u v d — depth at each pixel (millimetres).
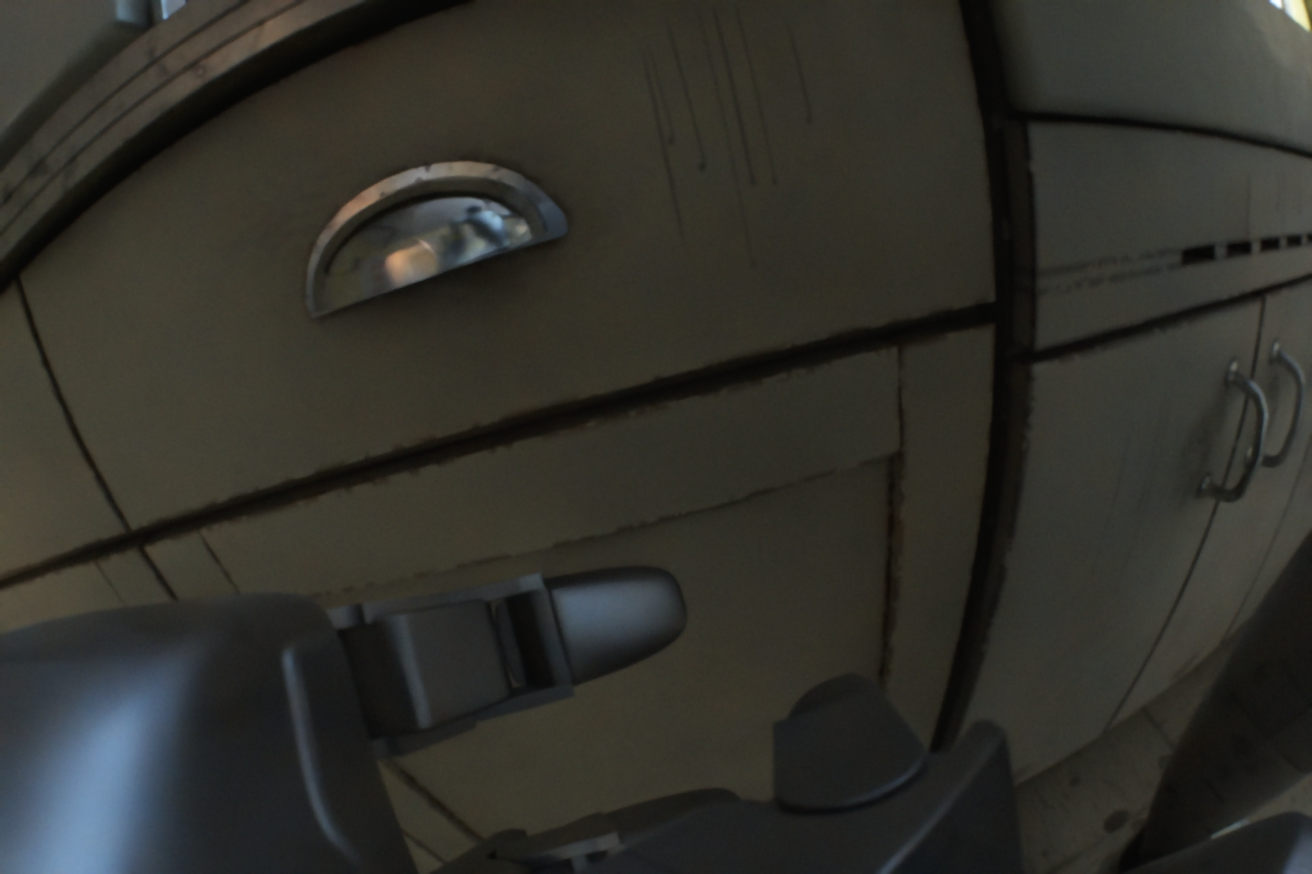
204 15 107
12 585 215
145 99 114
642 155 176
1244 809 126
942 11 156
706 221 189
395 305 187
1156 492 279
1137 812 427
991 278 210
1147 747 500
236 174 154
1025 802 529
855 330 214
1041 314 208
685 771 357
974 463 253
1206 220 193
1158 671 435
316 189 164
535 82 160
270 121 148
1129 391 235
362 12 130
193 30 108
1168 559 322
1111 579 311
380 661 76
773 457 236
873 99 173
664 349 208
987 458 253
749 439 230
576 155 173
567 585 109
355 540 229
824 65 166
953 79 170
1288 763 101
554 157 172
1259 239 201
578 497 233
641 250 191
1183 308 217
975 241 201
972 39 172
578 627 104
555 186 177
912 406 233
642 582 115
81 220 142
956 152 184
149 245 157
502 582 105
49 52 108
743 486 240
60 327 159
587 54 157
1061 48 143
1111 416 241
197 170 149
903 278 206
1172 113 155
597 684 299
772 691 323
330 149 158
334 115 153
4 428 170
